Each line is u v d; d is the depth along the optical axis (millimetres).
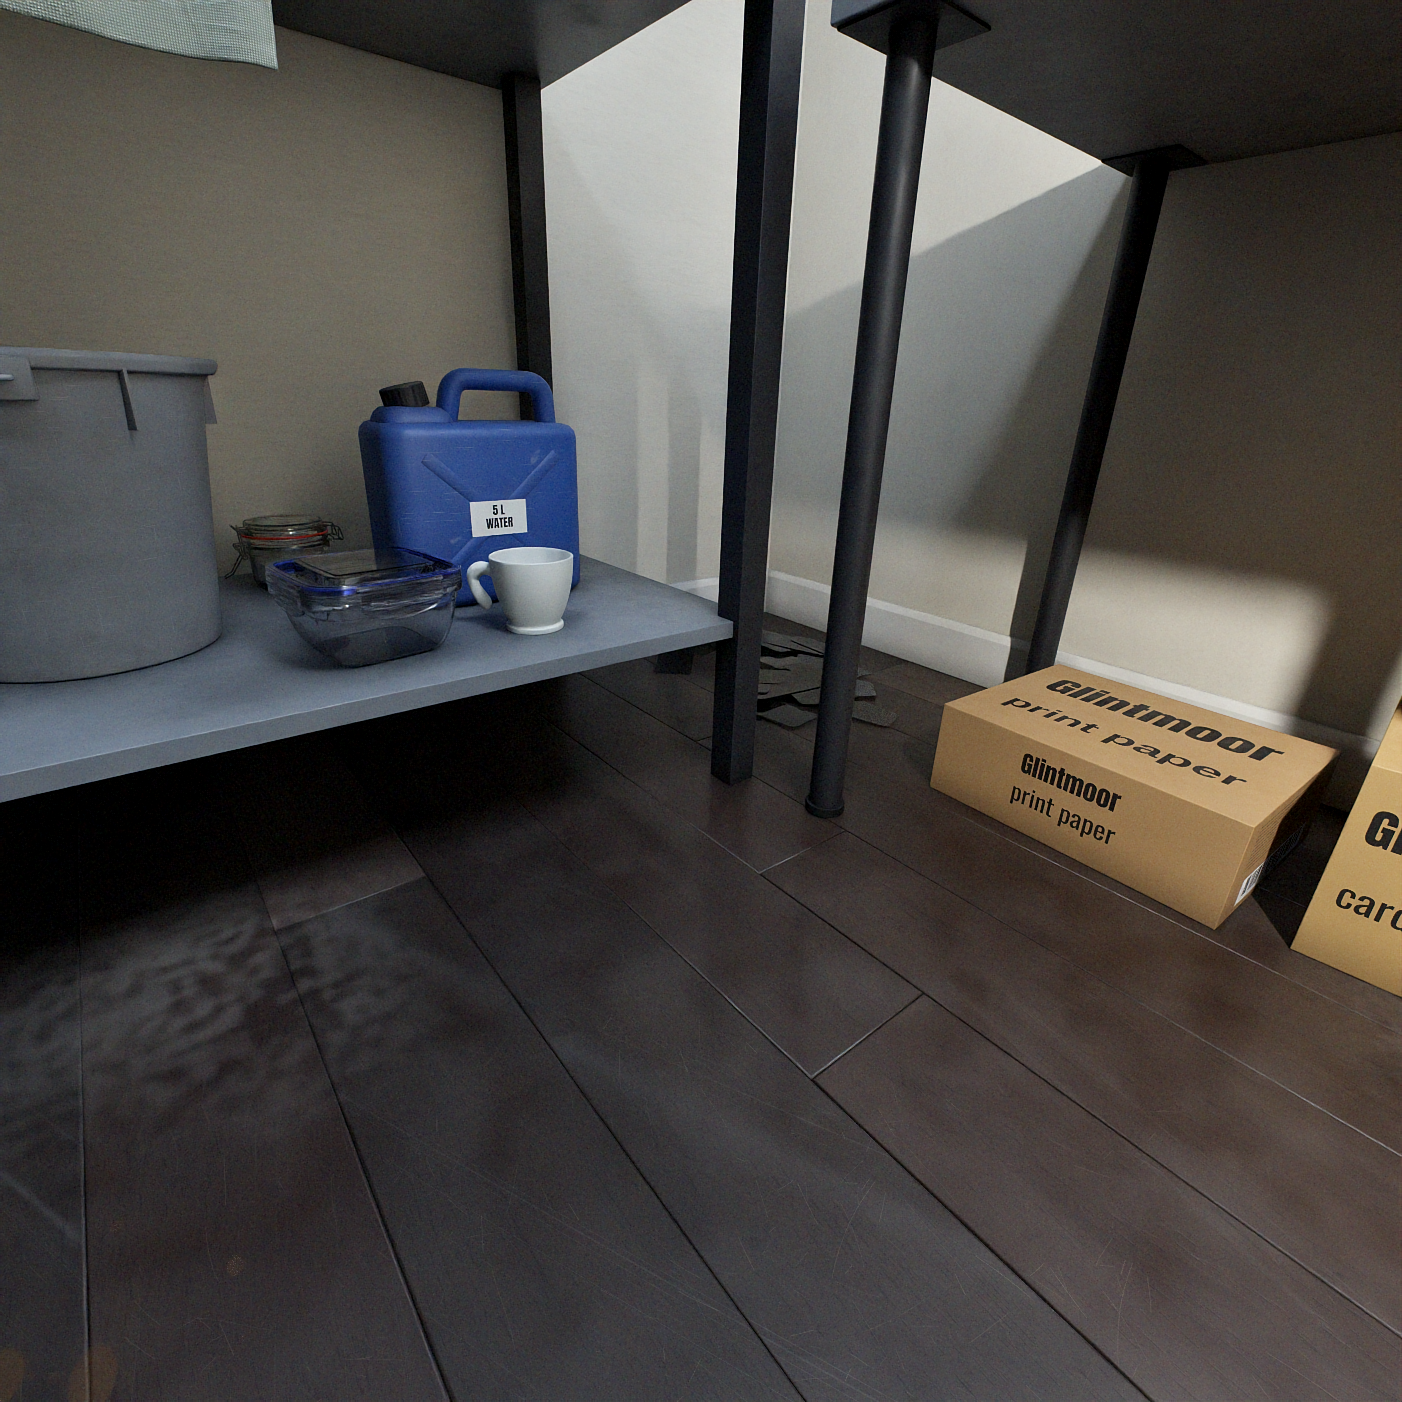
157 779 902
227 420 956
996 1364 379
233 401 954
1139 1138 501
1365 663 893
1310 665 936
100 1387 357
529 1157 474
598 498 1345
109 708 577
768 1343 385
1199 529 1000
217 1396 356
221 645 722
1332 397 863
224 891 710
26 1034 547
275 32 863
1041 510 1164
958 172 1149
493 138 1045
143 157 827
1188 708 920
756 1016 589
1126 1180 473
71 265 819
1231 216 899
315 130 916
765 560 846
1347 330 840
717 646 893
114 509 596
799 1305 402
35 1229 422
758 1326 392
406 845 792
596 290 1215
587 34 857
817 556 1560
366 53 923
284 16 836
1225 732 854
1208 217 917
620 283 1237
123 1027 557
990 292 1151
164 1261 410
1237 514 962
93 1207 435
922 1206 454
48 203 792
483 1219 437
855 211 1307
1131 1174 477
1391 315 809
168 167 843
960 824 870
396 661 697
